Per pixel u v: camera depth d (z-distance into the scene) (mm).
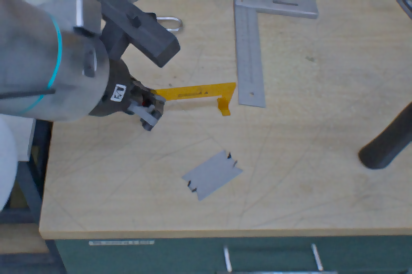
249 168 507
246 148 527
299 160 517
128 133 538
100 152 517
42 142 1176
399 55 658
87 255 568
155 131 542
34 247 1079
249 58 638
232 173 499
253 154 521
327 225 458
